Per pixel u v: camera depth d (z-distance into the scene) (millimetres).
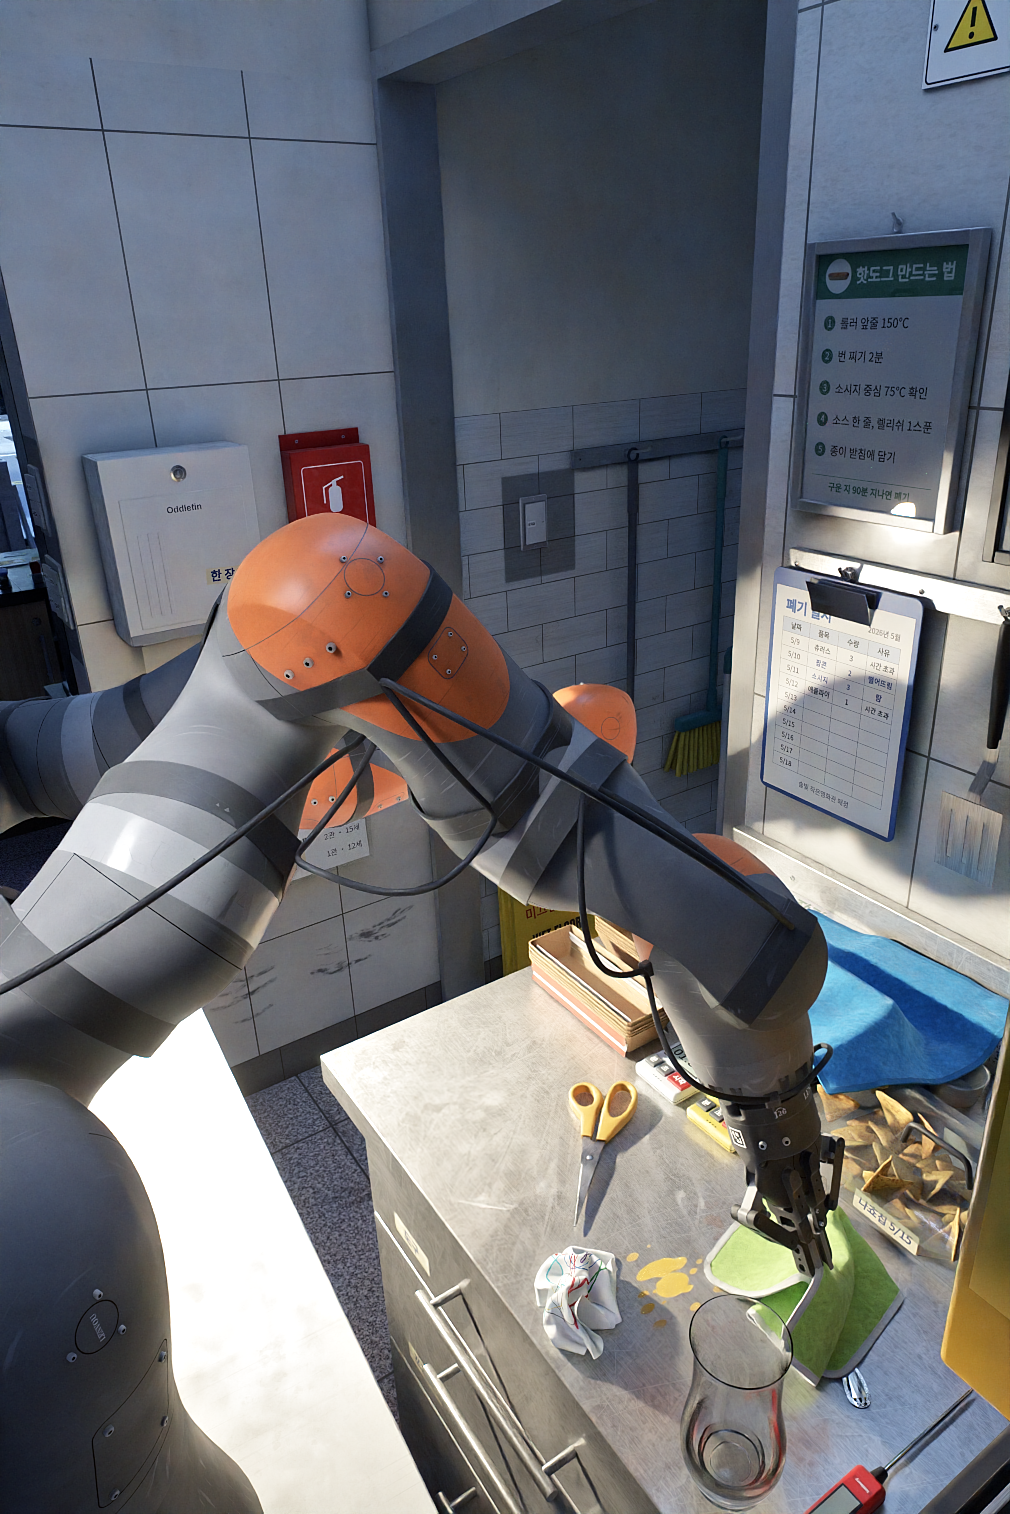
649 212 2286
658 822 704
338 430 2042
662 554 2632
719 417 2592
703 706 2902
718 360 2531
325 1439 809
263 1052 2432
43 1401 493
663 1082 1136
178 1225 1005
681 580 2699
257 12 1734
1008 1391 592
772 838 1488
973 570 1115
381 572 629
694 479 2612
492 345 2176
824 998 1166
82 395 1771
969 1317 603
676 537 2641
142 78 1672
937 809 1233
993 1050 1123
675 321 2421
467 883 2594
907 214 1076
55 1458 512
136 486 1762
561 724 720
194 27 1690
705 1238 966
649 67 2173
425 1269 1147
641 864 716
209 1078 1197
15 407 1835
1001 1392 597
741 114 2339
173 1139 1111
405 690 617
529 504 2338
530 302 2193
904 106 1049
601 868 716
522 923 2618
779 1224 820
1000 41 954
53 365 1732
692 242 2376
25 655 3489
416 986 2636
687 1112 1099
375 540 640
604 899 721
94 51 1625
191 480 1810
